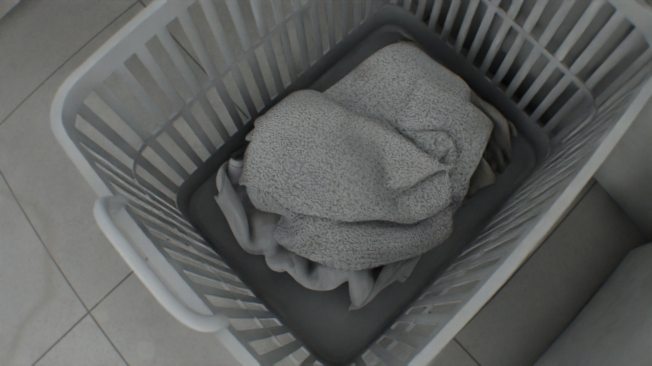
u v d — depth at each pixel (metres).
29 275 0.622
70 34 0.710
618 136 0.336
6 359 0.594
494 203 0.629
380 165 0.520
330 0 0.549
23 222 0.640
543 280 0.607
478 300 0.312
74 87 0.358
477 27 0.628
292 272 0.557
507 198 0.623
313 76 0.656
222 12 0.708
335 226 0.498
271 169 0.496
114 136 0.437
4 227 0.639
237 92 0.677
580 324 0.549
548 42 0.492
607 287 0.570
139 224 0.336
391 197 0.520
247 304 0.610
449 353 0.590
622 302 0.462
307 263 0.573
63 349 0.598
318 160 0.498
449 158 0.518
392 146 0.529
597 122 0.438
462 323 0.309
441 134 0.522
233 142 0.624
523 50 0.584
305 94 0.538
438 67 0.562
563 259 0.613
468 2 0.604
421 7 0.619
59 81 0.691
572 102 0.524
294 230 0.509
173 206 0.581
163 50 0.696
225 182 0.563
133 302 0.612
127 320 0.607
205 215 0.633
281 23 0.513
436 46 0.657
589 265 0.609
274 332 0.462
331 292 0.607
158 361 0.594
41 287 0.618
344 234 0.499
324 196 0.485
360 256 0.502
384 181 0.522
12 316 0.608
